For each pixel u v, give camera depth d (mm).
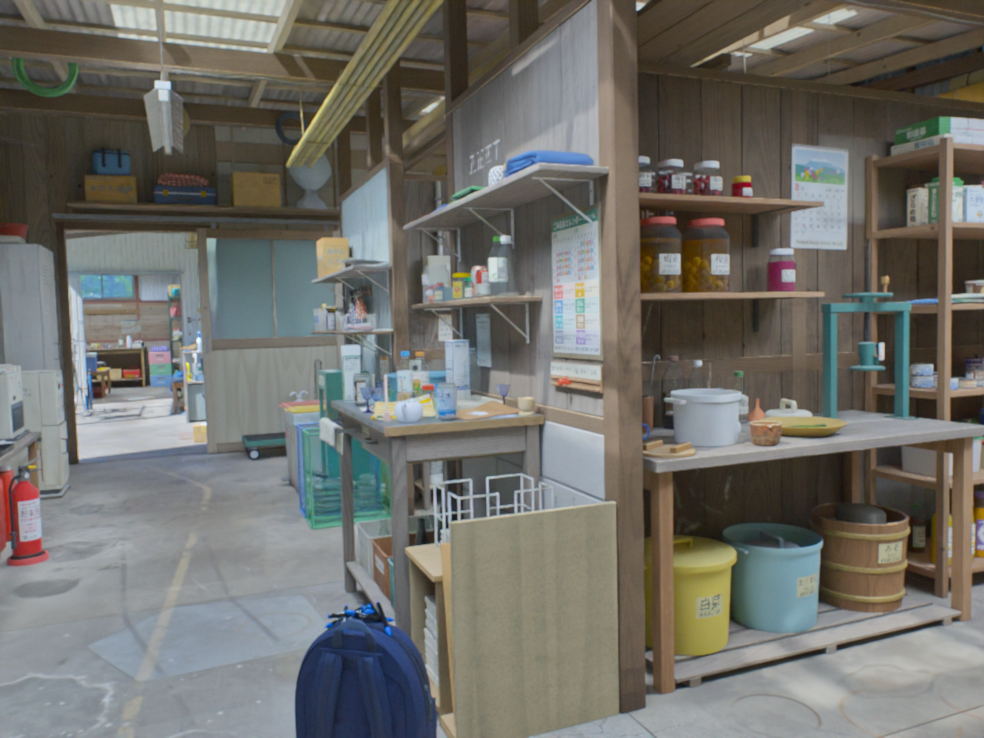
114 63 4233
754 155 3056
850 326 3289
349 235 5478
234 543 4051
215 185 6901
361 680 1752
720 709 2220
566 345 2408
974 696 2259
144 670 2566
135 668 2583
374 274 4795
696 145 2950
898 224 3369
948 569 3074
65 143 6444
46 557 3841
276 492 5270
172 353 13887
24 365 5562
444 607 2139
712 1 2330
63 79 5123
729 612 2807
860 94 3243
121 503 5052
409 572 2394
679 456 2274
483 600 2027
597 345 2227
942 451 2852
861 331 3314
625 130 2119
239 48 4861
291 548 3933
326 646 1792
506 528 2042
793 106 3116
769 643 2564
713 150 2982
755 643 2580
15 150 6311
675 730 2114
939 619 2750
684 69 2907
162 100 3675
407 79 4814
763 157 3074
